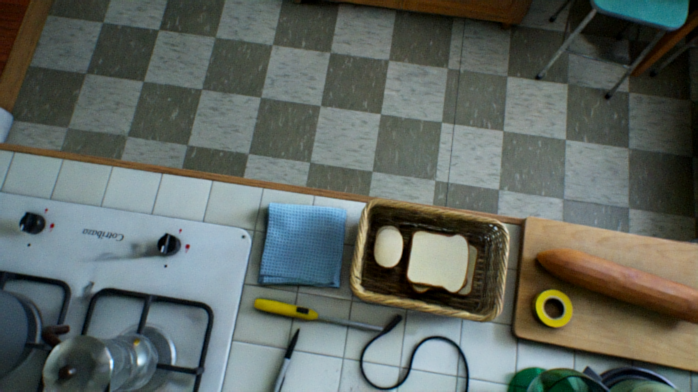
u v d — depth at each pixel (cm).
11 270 84.0
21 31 198.8
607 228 176.0
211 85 191.9
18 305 77.0
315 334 81.8
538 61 194.2
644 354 78.8
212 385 78.9
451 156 183.6
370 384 79.1
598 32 197.6
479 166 182.5
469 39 197.0
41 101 190.4
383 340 81.5
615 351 79.0
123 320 81.7
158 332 80.8
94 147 185.2
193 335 81.0
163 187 88.8
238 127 187.1
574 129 186.3
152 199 88.2
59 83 192.4
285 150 184.5
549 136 185.6
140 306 82.3
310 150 184.5
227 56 195.4
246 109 189.1
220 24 199.3
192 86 191.9
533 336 79.6
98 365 60.6
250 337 81.7
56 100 190.5
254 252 85.5
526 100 189.6
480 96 190.2
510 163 182.8
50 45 197.0
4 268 84.1
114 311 82.1
